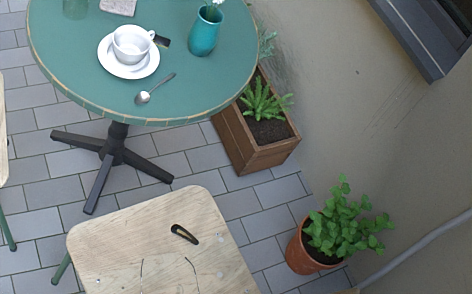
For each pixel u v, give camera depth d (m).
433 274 1.201
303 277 1.565
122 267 1.130
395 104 1.343
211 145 1.905
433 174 1.209
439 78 1.152
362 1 1.434
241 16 1.329
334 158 1.648
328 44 1.623
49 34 1.231
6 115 1.924
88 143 1.783
